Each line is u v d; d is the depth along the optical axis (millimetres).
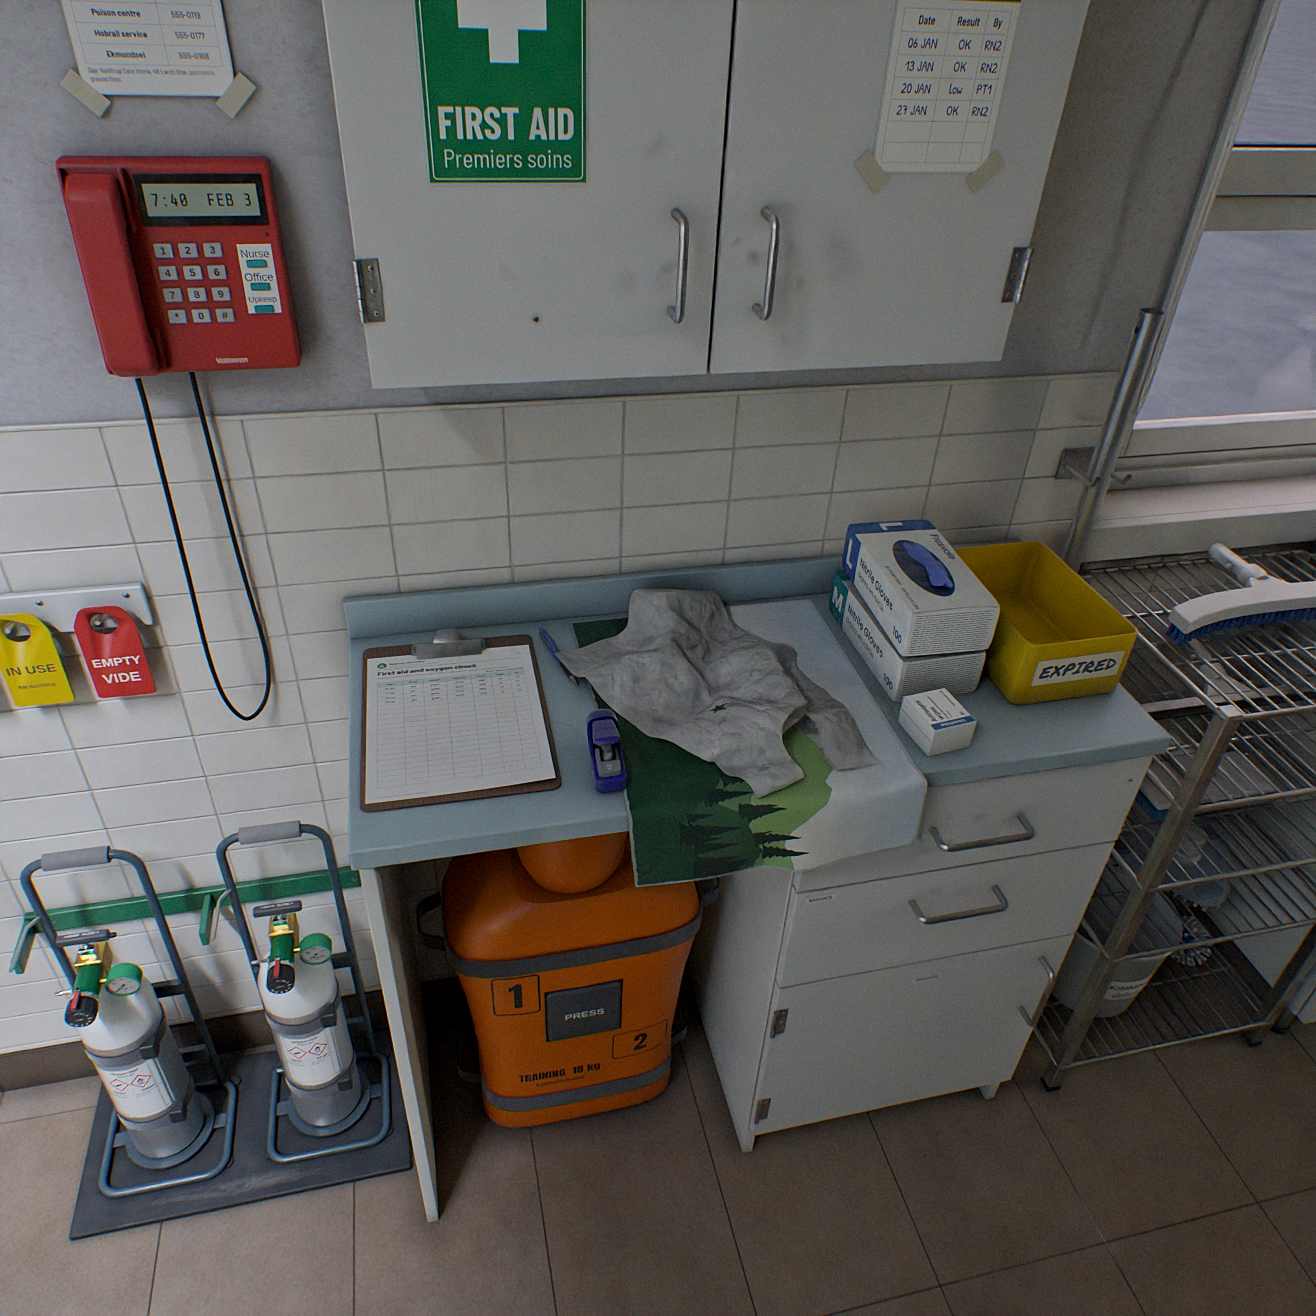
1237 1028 1924
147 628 1340
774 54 950
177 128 1028
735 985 1691
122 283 1031
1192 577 1751
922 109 1009
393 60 881
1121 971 1817
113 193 996
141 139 1026
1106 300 1398
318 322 1170
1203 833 1659
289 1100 1778
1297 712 1378
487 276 1005
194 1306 1537
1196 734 2014
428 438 1278
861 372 1373
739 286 1072
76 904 1587
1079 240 1336
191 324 1097
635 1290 1583
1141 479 1723
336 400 1227
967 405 1439
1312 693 1686
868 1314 1571
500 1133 1775
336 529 1322
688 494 1416
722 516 1451
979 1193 1729
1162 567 1686
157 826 1535
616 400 1307
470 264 995
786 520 1481
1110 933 1650
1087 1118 1848
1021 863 1419
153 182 1025
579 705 1312
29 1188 1664
